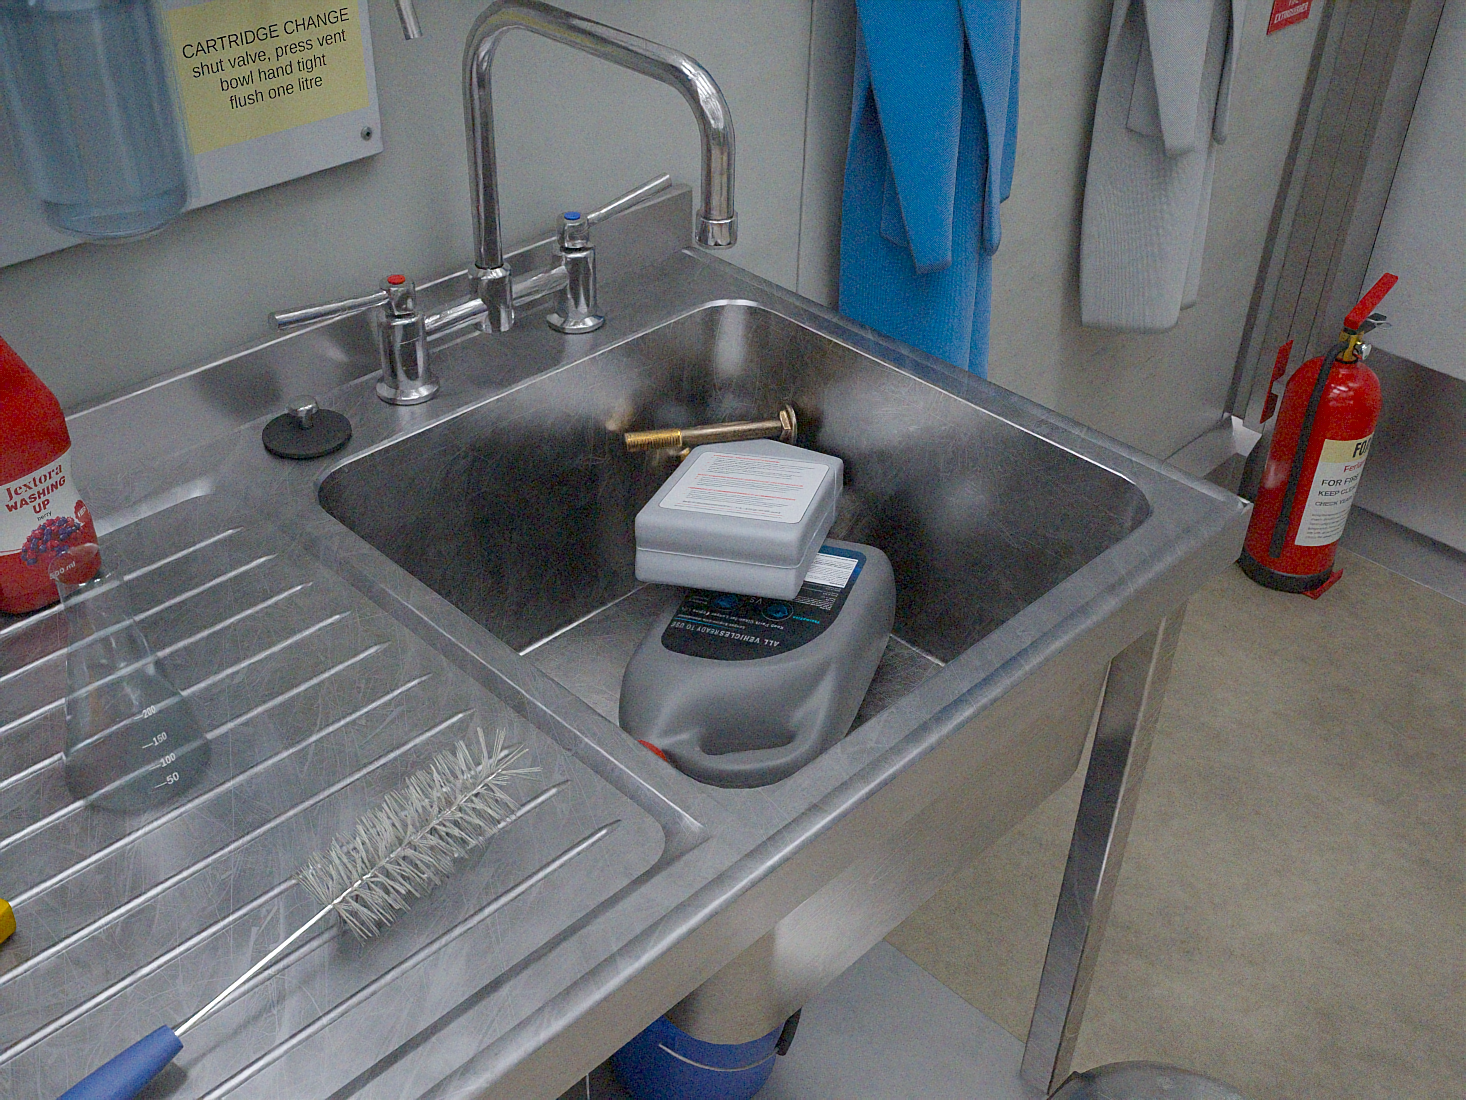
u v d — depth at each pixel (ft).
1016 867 6.781
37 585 3.345
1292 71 7.636
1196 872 6.784
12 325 3.490
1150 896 6.666
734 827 2.895
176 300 3.760
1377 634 8.173
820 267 5.562
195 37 3.455
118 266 3.613
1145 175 6.484
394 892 2.669
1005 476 4.200
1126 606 3.509
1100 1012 6.169
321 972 2.628
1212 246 7.849
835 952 3.600
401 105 3.982
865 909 3.608
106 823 2.892
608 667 4.583
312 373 4.082
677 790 2.970
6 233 3.342
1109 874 4.584
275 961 2.638
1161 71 6.056
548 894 2.780
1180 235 6.587
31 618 3.362
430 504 4.142
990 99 5.063
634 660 4.079
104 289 3.612
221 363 3.868
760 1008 3.458
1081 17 6.076
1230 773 7.293
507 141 4.282
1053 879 6.730
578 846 2.863
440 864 2.703
